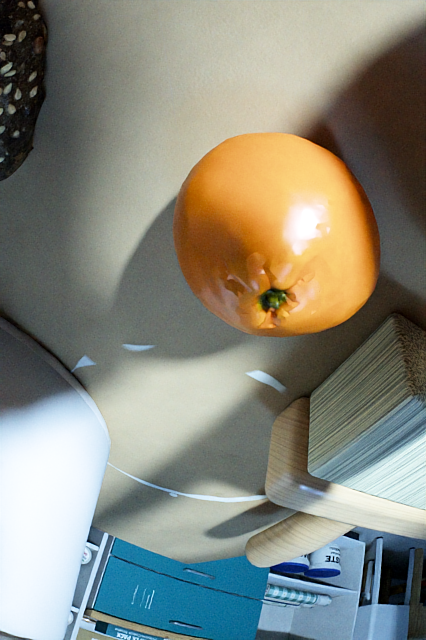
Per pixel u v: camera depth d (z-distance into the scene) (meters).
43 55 0.100
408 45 0.082
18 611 0.130
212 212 0.093
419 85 0.090
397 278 0.140
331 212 0.087
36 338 0.208
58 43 0.102
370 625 1.810
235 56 0.100
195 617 1.396
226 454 0.246
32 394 0.190
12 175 0.142
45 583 0.154
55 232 0.158
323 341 0.169
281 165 0.088
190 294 0.166
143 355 0.198
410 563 2.346
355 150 0.112
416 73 0.088
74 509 0.195
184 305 0.171
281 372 0.186
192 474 0.274
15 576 0.138
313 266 0.090
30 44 0.091
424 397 0.119
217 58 0.101
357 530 2.252
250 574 1.663
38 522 0.165
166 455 0.262
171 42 0.099
